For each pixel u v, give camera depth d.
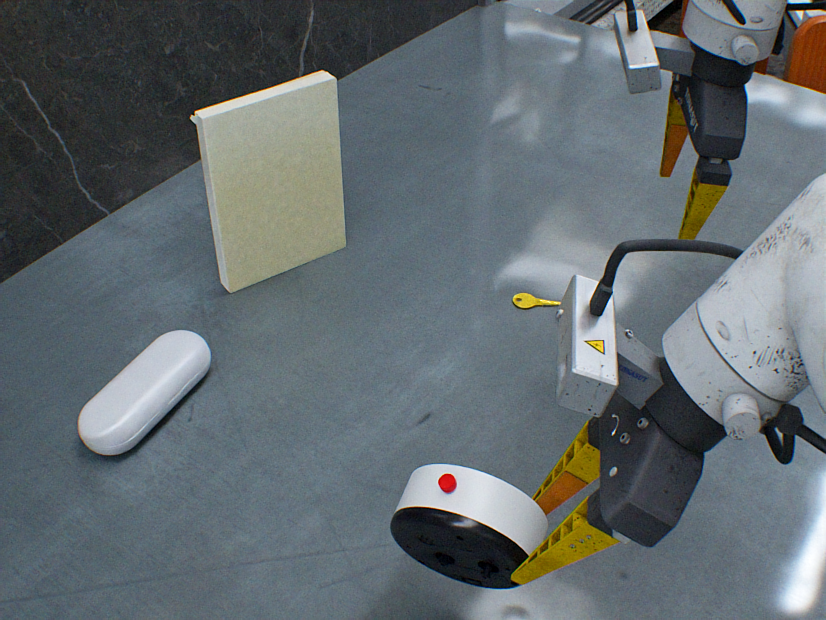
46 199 1.008
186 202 1.118
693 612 0.660
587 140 1.231
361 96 1.340
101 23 0.978
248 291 0.977
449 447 0.801
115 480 0.770
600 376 0.445
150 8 1.029
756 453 0.785
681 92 0.749
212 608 0.671
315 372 0.878
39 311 0.954
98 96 1.016
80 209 1.058
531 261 1.014
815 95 1.361
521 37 1.516
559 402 0.457
